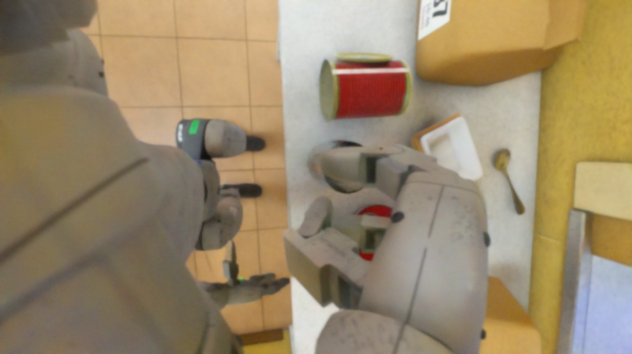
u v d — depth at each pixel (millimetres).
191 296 54
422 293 78
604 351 465
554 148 489
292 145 418
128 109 1149
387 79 350
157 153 258
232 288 540
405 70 359
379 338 64
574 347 448
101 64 183
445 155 447
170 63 1165
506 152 494
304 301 447
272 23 1236
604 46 405
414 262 85
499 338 318
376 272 90
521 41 303
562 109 471
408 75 357
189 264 1265
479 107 480
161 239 51
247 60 1231
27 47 51
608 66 402
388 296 80
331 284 120
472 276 80
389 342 63
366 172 173
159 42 1148
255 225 1312
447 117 469
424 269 83
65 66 123
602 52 408
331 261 115
